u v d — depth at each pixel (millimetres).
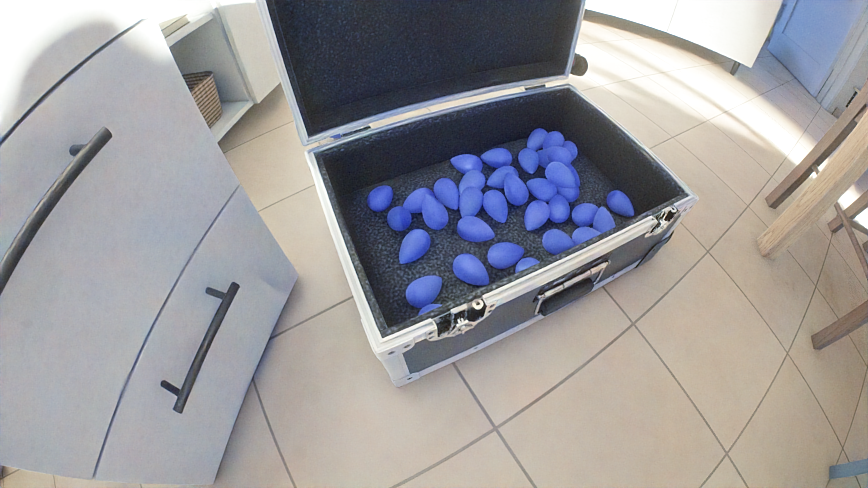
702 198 697
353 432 459
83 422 191
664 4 1051
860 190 780
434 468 430
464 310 366
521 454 436
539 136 629
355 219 567
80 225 186
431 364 473
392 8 425
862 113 317
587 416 458
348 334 542
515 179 546
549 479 413
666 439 424
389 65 507
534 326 542
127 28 185
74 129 159
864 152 279
